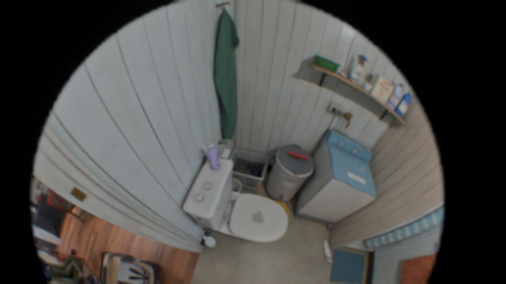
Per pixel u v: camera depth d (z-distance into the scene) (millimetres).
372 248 1223
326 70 458
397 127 503
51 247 912
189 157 688
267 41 504
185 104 482
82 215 1455
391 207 605
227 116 862
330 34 287
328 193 975
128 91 213
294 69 646
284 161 1110
